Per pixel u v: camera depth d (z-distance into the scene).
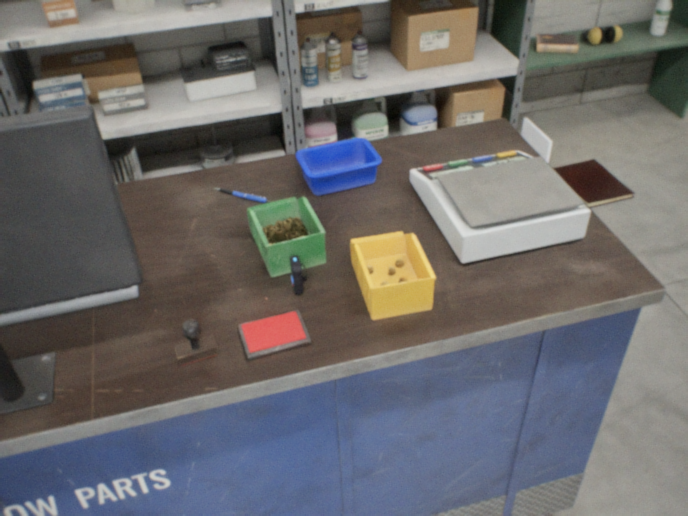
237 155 3.094
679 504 1.865
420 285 1.154
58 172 0.903
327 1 2.452
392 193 1.473
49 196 0.921
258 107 2.642
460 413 1.354
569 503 1.740
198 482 1.264
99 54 2.673
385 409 1.278
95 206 0.949
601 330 1.306
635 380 2.195
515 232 1.260
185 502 1.292
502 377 1.315
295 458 1.299
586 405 1.465
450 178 1.344
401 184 1.498
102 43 2.763
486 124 1.687
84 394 1.077
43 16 2.400
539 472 1.598
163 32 2.800
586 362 1.361
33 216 0.933
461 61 2.881
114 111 2.617
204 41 2.869
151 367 1.115
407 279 1.254
